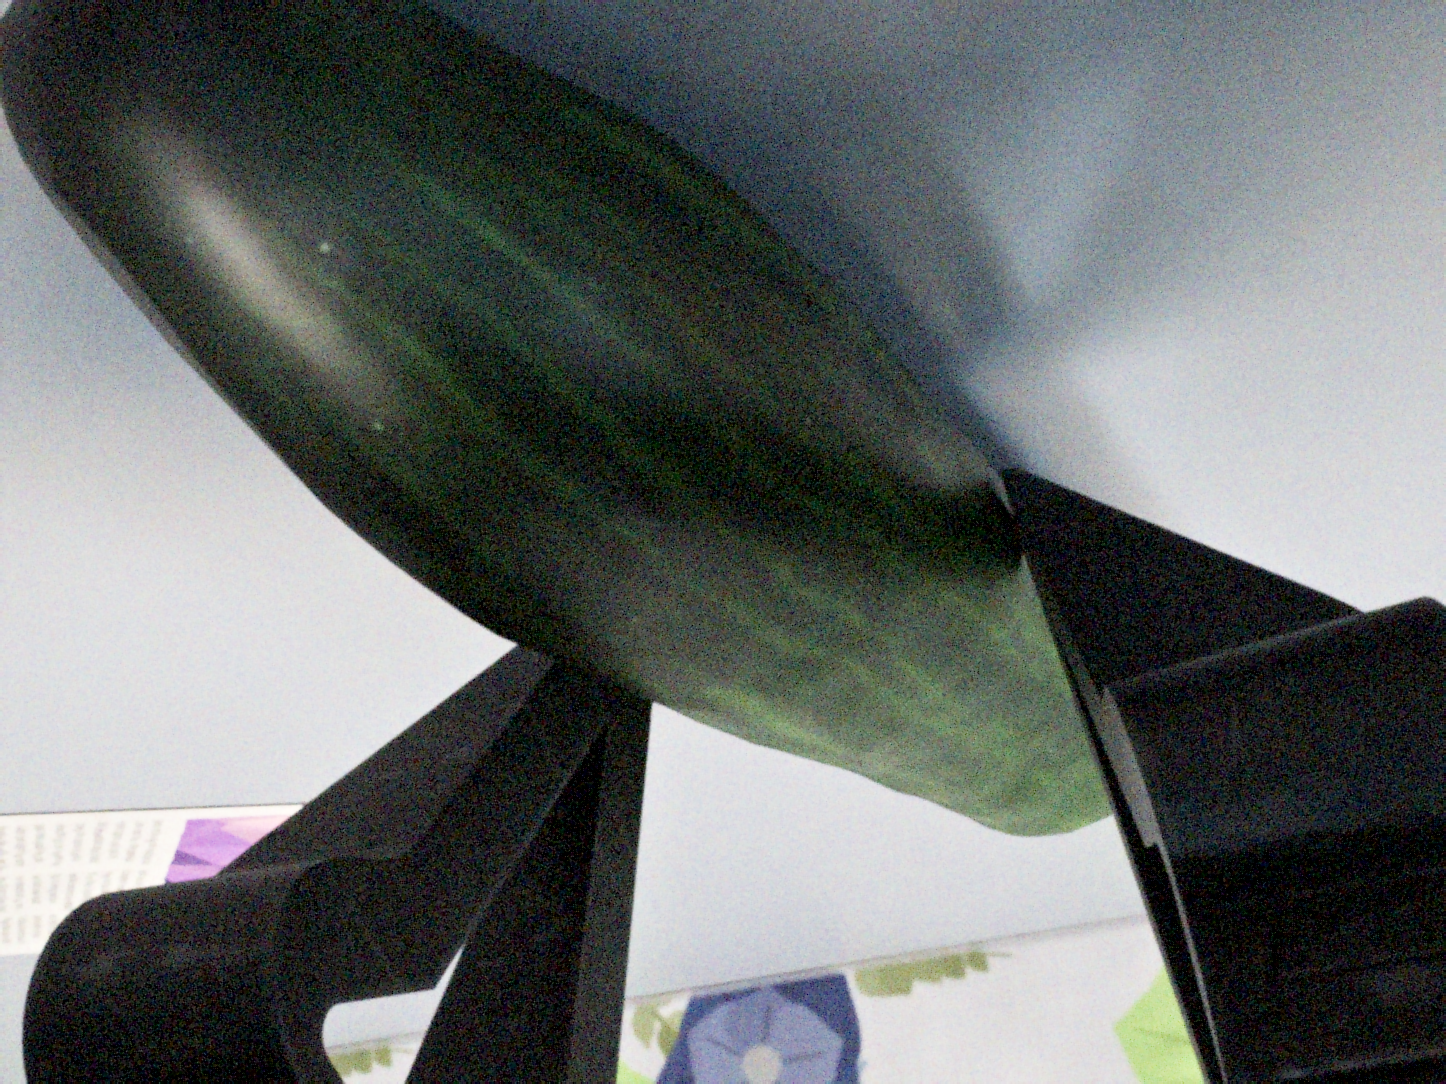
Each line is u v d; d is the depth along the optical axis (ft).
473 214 0.313
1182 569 0.405
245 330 0.311
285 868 0.361
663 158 0.354
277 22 0.290
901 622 0.471
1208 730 0.294
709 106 0.410
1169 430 0.642
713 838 1.297
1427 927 0.273
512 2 0.365
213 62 0.284
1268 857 0.287
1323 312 0.562
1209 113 0.441
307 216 0.298
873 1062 2.186
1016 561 0.526
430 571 0.367
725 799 1.168
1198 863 0.290
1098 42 0.406
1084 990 2.143
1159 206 0.483
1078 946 2.162
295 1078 0.337
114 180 0.293
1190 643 0.365
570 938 0.474
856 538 0.423
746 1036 2.243
